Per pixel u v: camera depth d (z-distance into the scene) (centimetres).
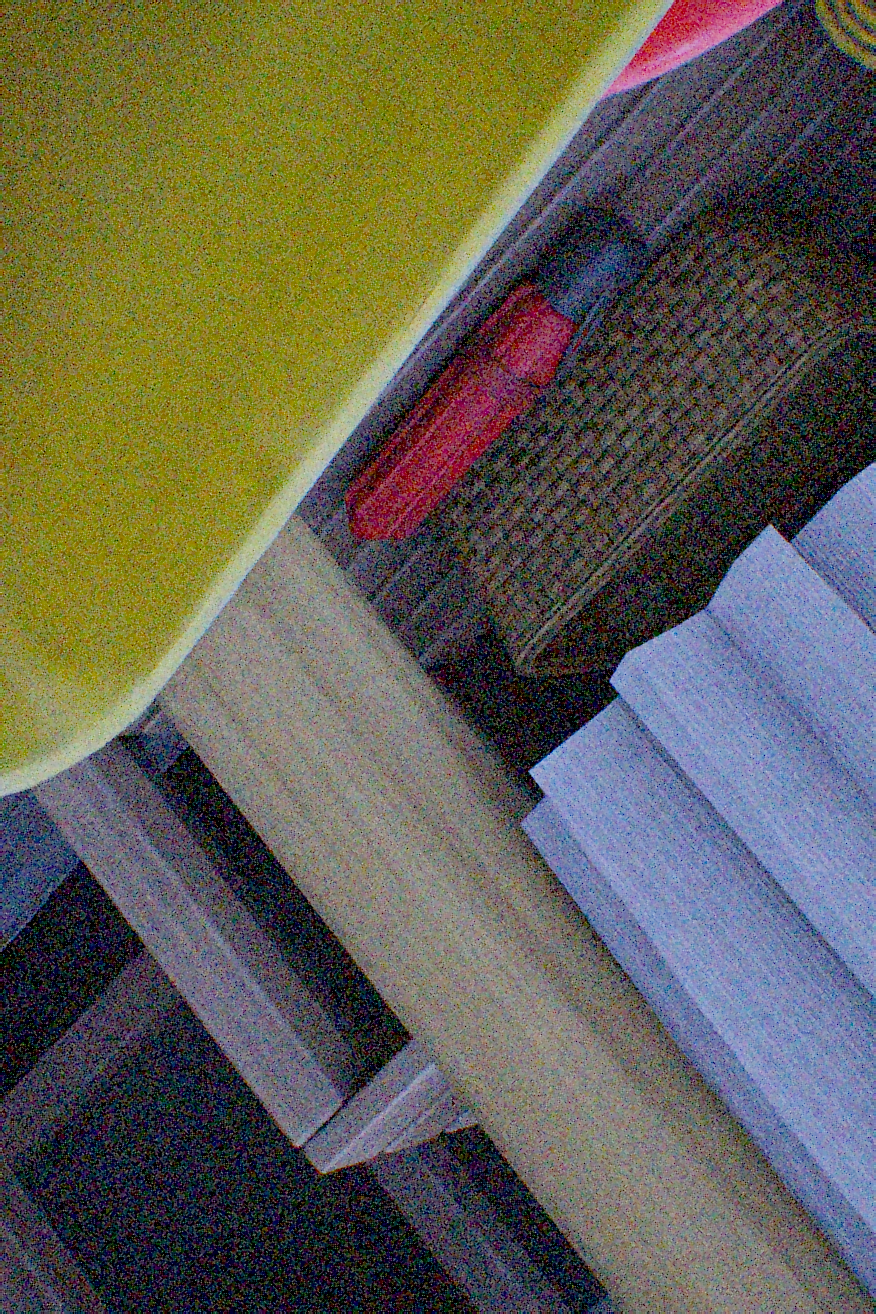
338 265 30.9
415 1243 239.7
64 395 33.3
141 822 185.1
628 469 191.5
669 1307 68.4
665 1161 68.5
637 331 191.5
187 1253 251.1
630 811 68.1
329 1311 243.7
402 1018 72.5
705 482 207.2
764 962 66.7
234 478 32.3
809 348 184.7
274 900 246.2
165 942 183.9
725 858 67.4
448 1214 226.5
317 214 31.0
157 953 184.3
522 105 29.3
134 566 33.3
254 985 181.2
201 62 31.3
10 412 33.8
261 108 31.0
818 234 197.4
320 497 188.8
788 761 65.9
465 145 29.7
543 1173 69.9
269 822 73.1
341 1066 180.9
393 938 71.3
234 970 181.6
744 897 67.1
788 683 66.5
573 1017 69.7
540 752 233.2
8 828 242.2
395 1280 240.4
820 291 186.8
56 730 33.8
